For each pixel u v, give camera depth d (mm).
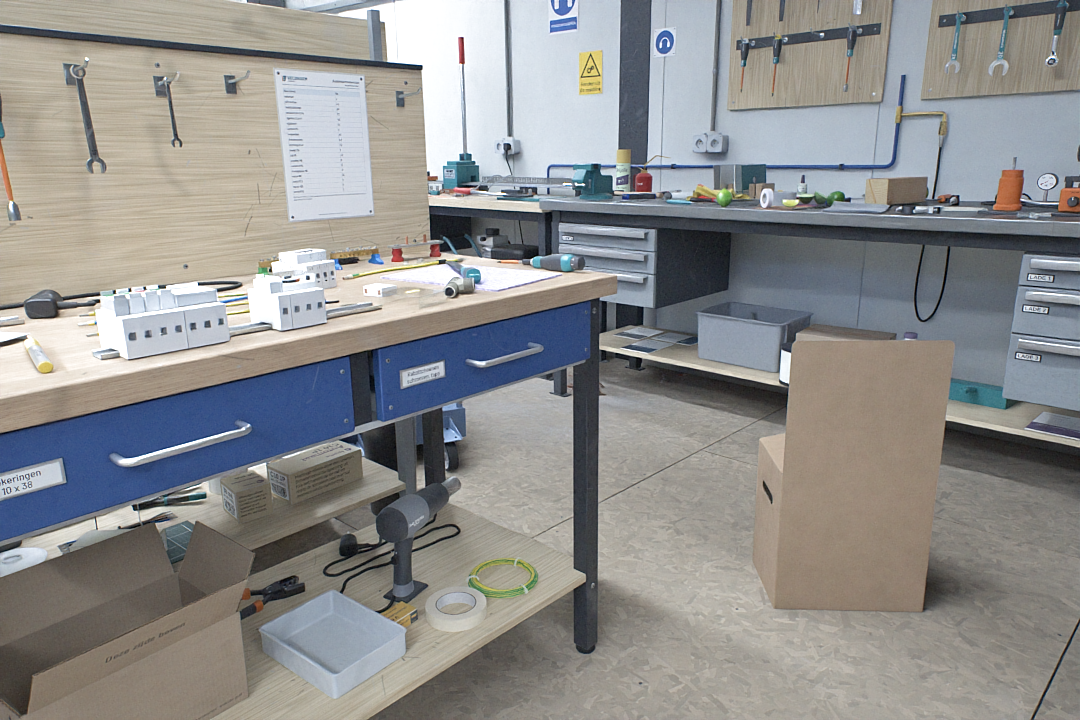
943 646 1785
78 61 1338
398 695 1355
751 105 3397
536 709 1593
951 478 2663
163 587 1412
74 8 1399
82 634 1320
